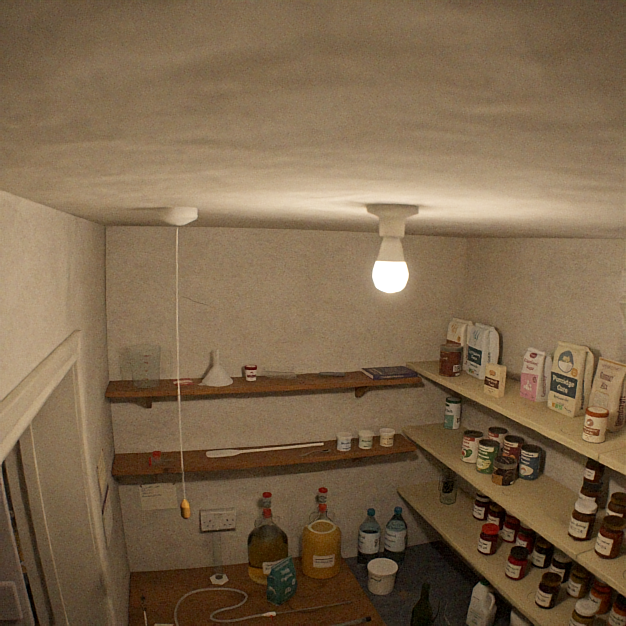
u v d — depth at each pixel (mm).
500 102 237
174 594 1832
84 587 1190
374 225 1508
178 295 1875
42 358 839
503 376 1651
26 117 261
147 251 1818
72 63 185
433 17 149
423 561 2218
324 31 166
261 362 2009
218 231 1887
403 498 2308
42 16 139
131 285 1817
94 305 1509
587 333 1532
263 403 2036
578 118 246
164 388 1769
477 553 1708
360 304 2102
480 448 1740
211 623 1678
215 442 1997
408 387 2226
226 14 151
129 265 1805
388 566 2008
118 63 191
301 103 262
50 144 342
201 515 1983
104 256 1764
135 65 195
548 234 1461
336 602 1848
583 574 1365
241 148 389
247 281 1948
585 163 364
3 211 609
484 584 1700
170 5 142
